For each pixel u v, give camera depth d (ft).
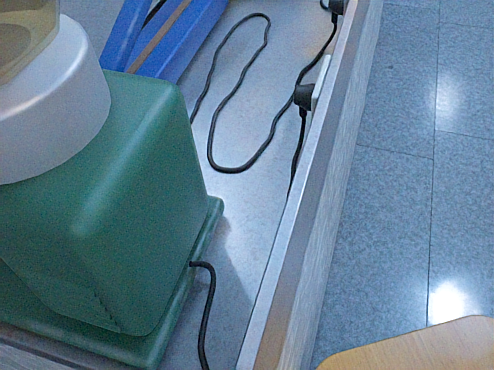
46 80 0.978
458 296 4.380
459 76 6.718
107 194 1.024
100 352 1.404
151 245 1.248
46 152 1.025
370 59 5.604
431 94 6.454
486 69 6.812
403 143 5.808
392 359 2.720
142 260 1.209
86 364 1.460
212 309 1.573
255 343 1.098
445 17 7.852
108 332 1.424
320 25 2.810
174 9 2.625
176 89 1.286
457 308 4.298
